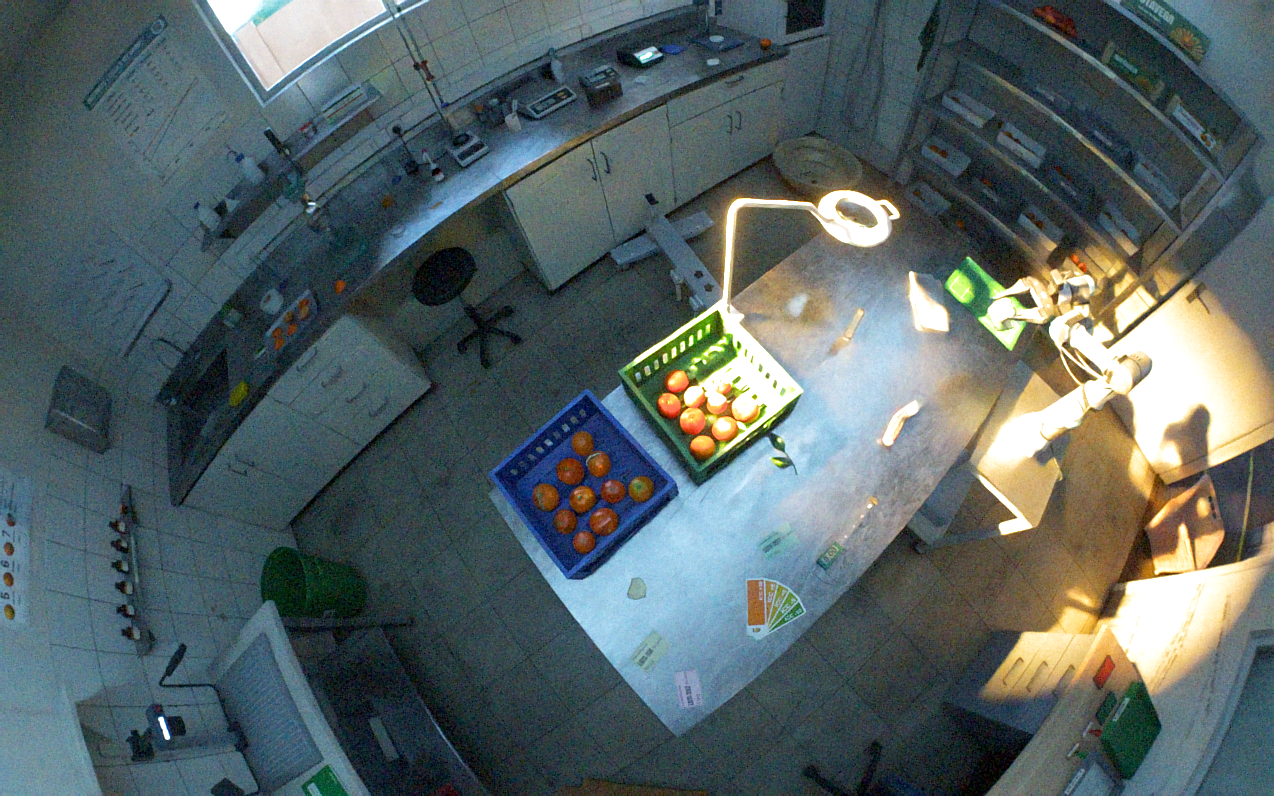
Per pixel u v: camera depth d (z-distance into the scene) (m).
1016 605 1.484
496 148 1.621
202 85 0.708
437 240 1.908
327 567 1.640
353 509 2.015
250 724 0.778
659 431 0.999
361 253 1.459
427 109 1.548
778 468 0.993
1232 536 1.150
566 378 2.165
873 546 0.897
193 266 1.173
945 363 1.043
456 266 1.760
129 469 0.962
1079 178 1.288
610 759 1.475
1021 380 1.052
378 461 2.107
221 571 1.276
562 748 1.506
